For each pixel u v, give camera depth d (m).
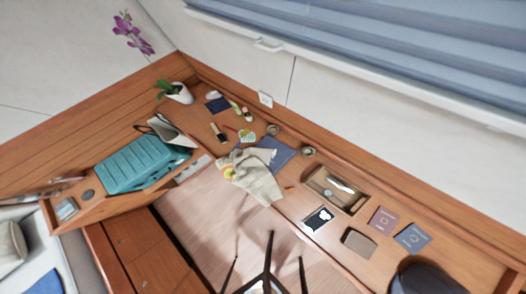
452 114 0.157
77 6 0.388
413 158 0.263
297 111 0.406
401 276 0.393
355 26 0.133
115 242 0.830
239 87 0.553
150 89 0.703
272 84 0.361
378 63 0.144
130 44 0.472
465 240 0.412
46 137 0.579
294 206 0.508
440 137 0.191
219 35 0.318
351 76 0.196
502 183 0.192
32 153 0.591
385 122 0.230
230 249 1.072
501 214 0.245
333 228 0.467
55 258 0.662
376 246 0.422
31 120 0.509
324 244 0.452
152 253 0.904
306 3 0.144
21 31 0.364
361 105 0.231
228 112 0.726
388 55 0.138
